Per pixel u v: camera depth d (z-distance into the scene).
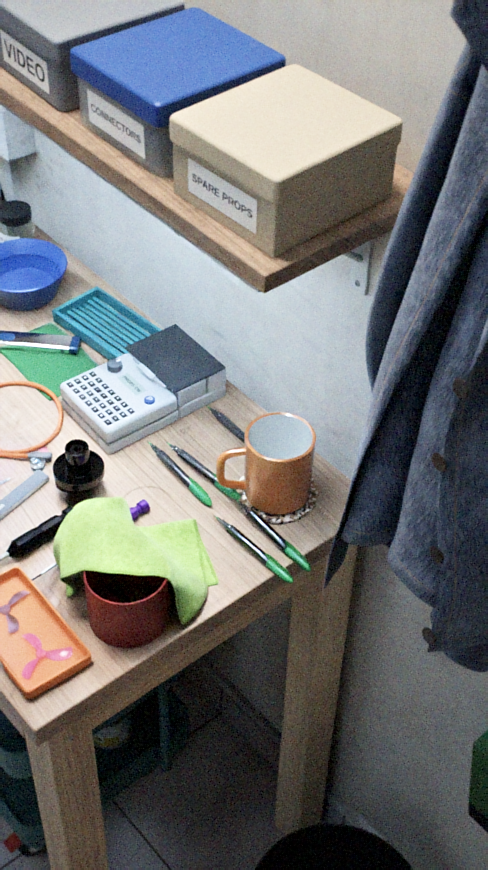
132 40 1.139
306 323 1.383
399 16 1.056
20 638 1.238
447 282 0.939
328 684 1.641
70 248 1.780
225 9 1.242
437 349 1.012
